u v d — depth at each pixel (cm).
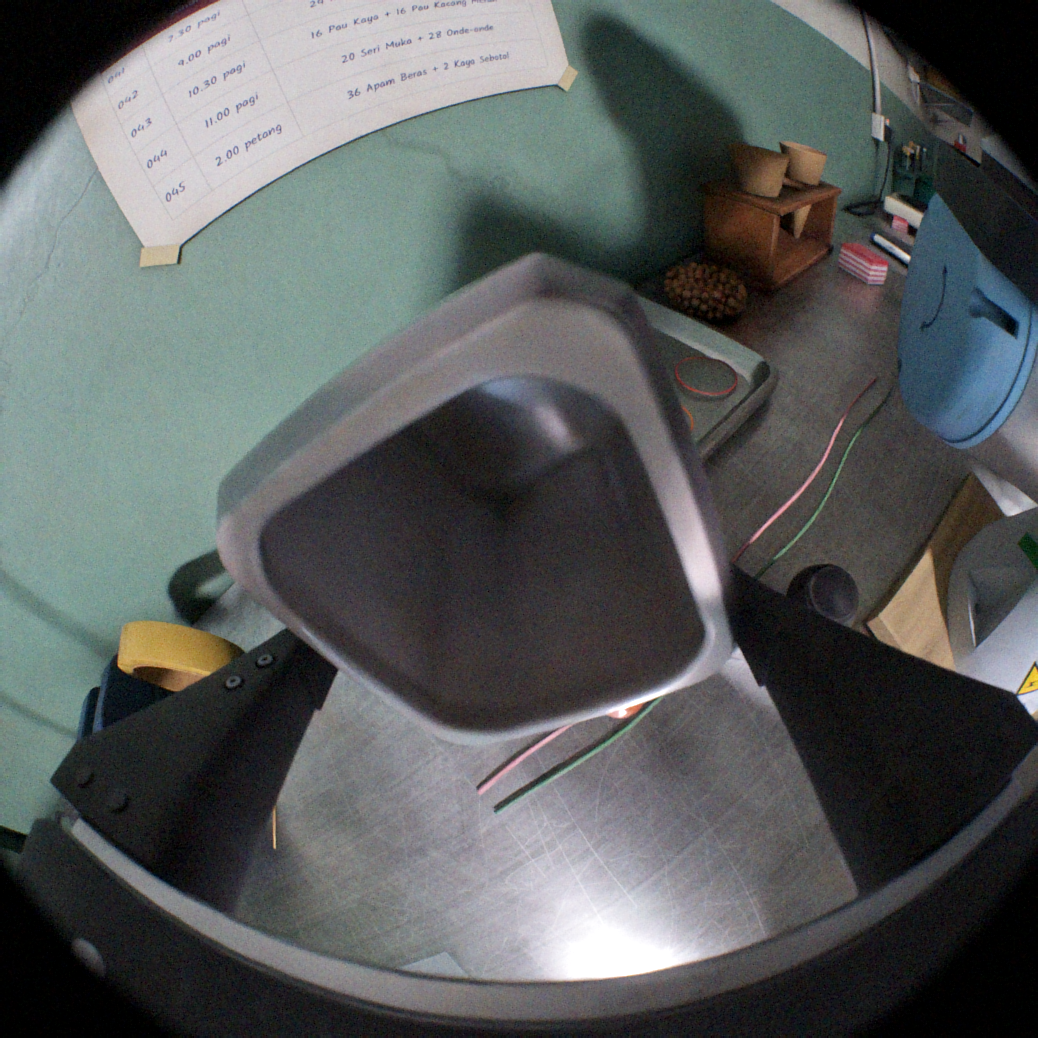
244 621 26.8
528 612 11.4
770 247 28.4
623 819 16.5
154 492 20.4
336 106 12.6
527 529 14.4
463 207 22.3
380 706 21.9
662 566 9.7
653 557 10.2
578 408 15.1
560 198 25.7
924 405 7.7
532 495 15.9
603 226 29.9
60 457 13.7
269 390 22.7
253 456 5.2
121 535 19.8
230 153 11.2
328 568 7.9
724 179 29.1
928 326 7.3
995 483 17.9
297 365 23.0
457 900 15.5
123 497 18.7
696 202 33.4
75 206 6.4
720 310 30.2
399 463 12.5
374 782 19.6
